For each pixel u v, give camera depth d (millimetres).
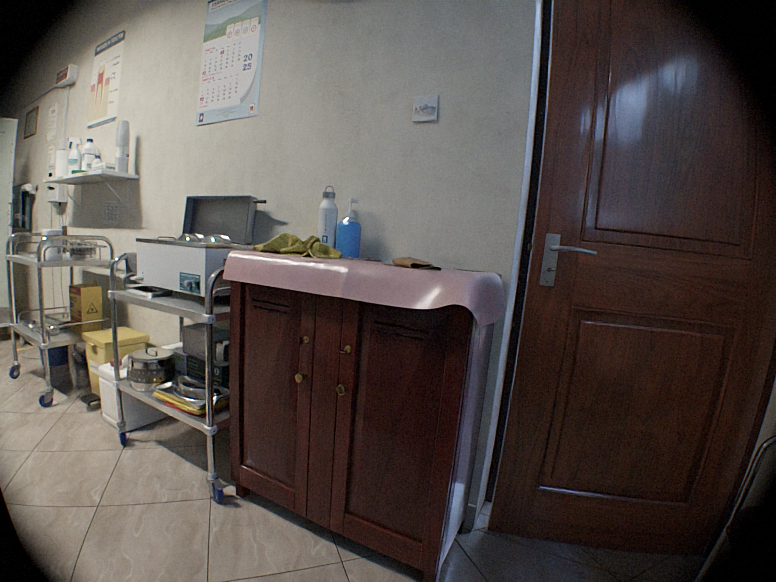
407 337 971
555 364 1168
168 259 1469
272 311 1176
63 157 2207
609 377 1136
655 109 1001
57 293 2710
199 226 1742
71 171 2033
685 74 961
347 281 990
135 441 1665
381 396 1025
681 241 1041
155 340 2095
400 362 988
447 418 939
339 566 1110
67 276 2589
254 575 1039
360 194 1390
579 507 1206
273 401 1215
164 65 1850
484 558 1176
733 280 1002
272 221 1597
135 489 1340
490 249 1197
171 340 2020
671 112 990
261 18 1519
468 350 920
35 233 2129
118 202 2150
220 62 1652
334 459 1119
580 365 1154
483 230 1200
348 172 1404
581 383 1160
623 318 1112
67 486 1276
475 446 1229
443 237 1263
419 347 958
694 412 1081
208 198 1715
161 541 1112
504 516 1275
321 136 1442
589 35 1012
